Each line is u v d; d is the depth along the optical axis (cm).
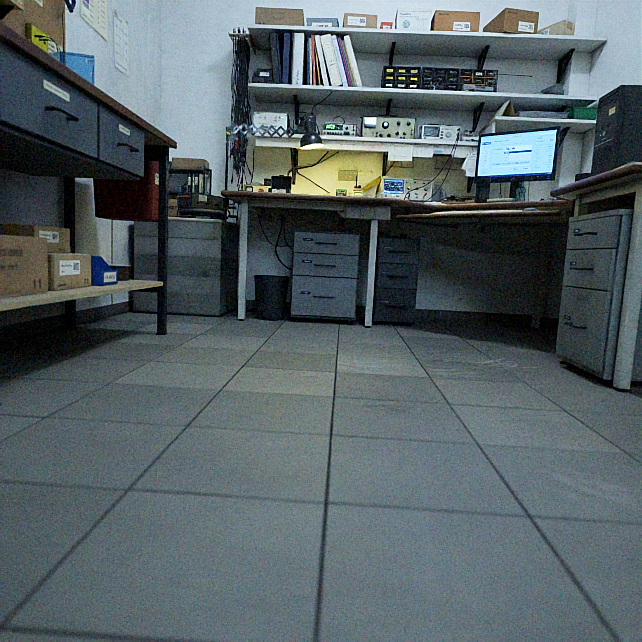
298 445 114.3
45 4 223.2
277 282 320.4
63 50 227.9
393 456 110.7
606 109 212.4
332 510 85.8
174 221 320.9
